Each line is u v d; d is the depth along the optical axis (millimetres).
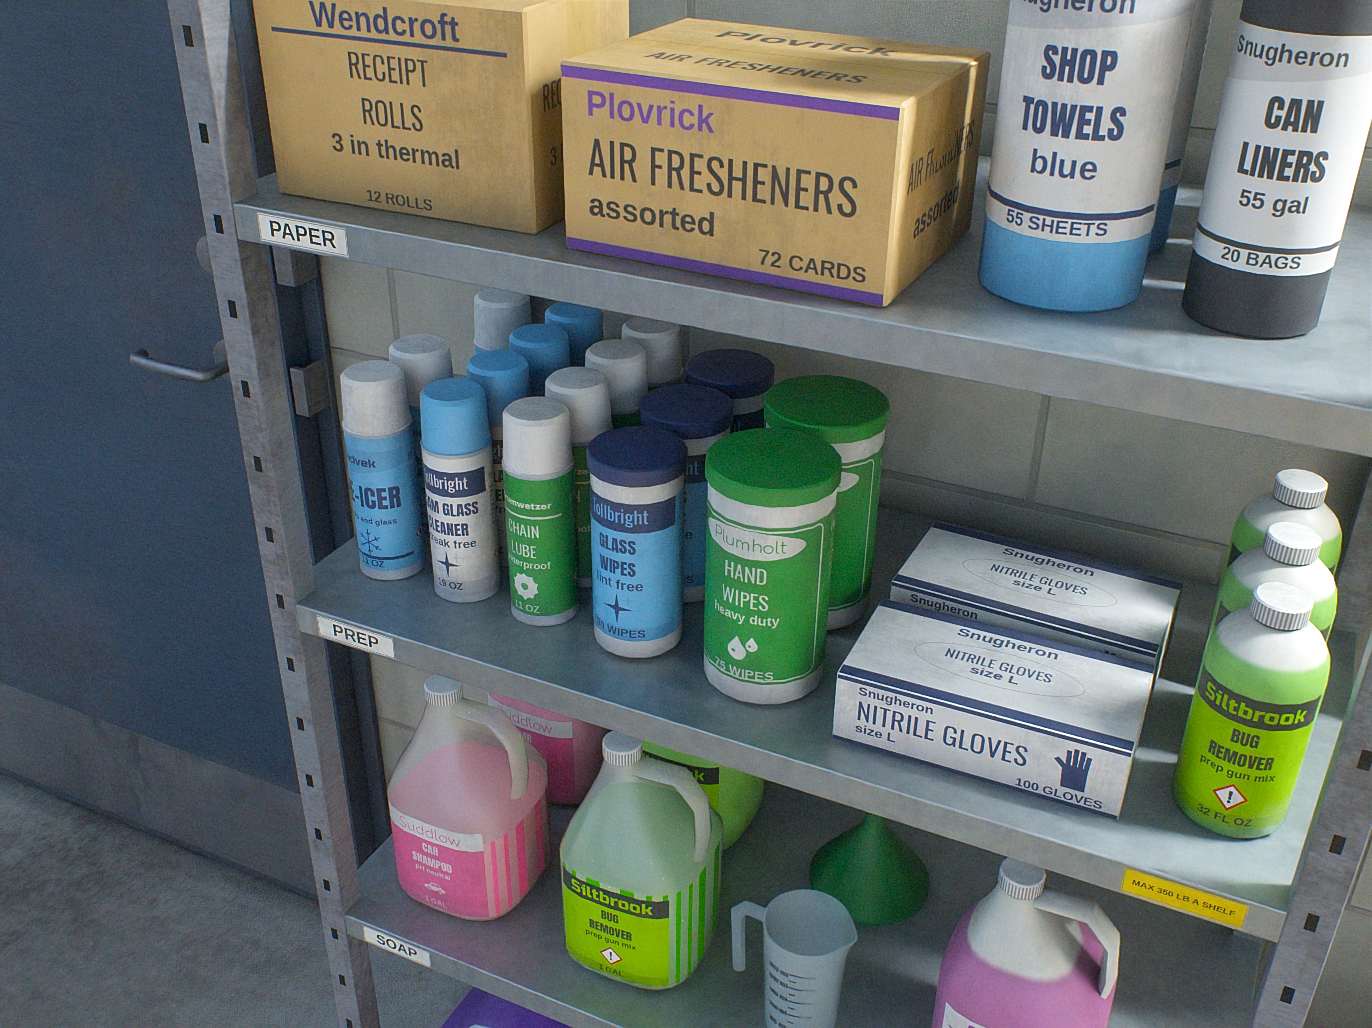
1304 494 1146
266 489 1273
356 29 1051
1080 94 871
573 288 1025
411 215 1112
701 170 962
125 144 1705
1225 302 906
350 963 1579
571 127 995
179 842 2395
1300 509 1154
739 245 975
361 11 1042
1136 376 870
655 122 962
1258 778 1031
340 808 1486
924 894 1568
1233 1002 1453
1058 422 1398
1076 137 884
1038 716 1085
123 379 1906
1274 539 1075
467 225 1092
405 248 1077
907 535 1465
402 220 1100
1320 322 937
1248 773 1031
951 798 1104
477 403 1250
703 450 1260
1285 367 868
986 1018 1248
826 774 1134
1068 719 1083
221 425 1861
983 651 1161
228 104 1105
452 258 1062
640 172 985
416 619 1314
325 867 1512
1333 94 826
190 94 1099
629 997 1447
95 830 2447
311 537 1886
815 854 1620
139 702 2252
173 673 2173
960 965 1271
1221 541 1380
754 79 932
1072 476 1418
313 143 1117
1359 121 841
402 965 2191
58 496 2094
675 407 1269
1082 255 921
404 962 2196
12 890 2319
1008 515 1471
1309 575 1072
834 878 1560
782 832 1668
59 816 2477
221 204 1137
